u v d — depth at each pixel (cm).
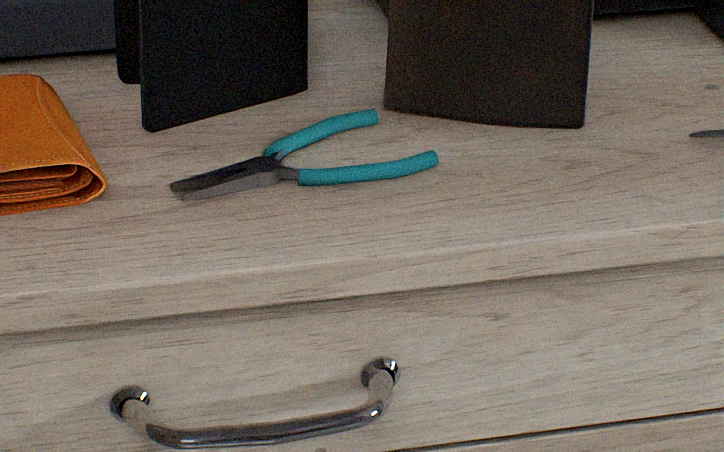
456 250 95.8
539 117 107.7
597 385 103.2
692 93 112.8
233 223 97.5
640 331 102.3
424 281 96.1
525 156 105.0
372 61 116.0
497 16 105.3
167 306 93.2
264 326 96.4
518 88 107.1
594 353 102.2
